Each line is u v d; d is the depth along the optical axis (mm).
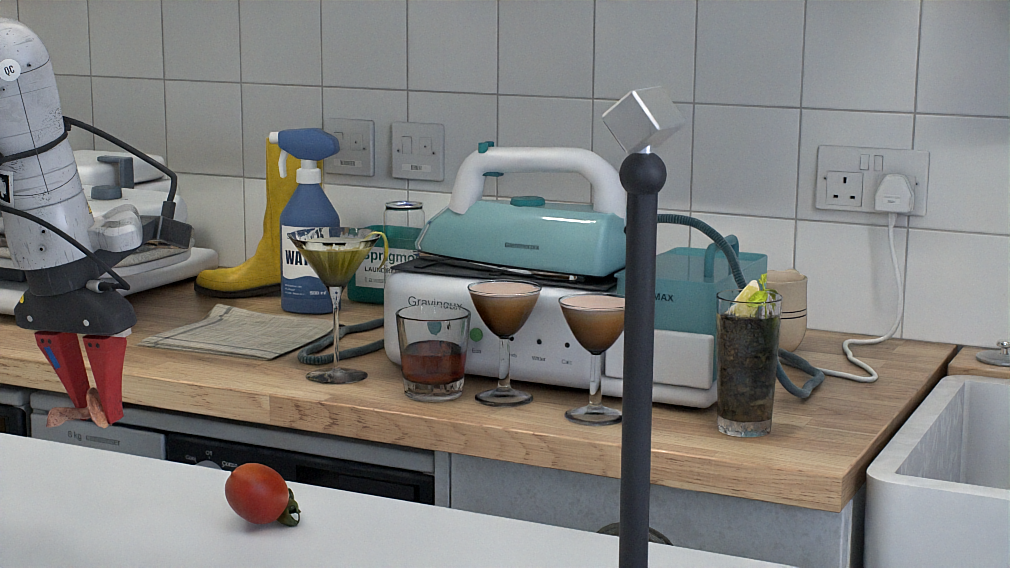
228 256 2551
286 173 2215
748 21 2109
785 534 1603
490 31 2277
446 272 1854
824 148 2084
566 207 1834
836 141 2085
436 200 2365
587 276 1783
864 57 2050
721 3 2120
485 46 2285
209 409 1847
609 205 1797
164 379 1870
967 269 2040
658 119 895
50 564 1474
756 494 1566
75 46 2612
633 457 947
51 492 1675
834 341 2079
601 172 1797
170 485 1700
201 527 1573
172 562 1481
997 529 1505
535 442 1665
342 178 2431
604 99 2218
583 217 1792
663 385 1746
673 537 1658
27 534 1551
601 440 1636
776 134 2119
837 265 2115
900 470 1599
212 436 1915
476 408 1751
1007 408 1912
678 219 1771
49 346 1398
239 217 2528
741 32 2115
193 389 1853
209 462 1913
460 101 2318
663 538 1661
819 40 2072
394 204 2203
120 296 1358
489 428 1686
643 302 928
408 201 2216
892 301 2091
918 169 2036
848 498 1558
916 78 2026
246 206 2519
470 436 1698
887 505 1549
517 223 1830
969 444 1940
